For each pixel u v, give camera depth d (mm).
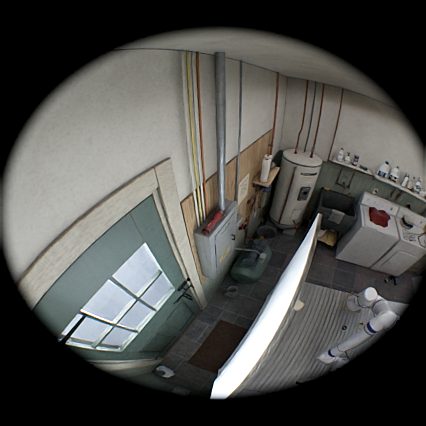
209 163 973
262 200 2096
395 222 2014
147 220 712
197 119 723
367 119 1598
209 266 1306
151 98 468
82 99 283
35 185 278
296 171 2137
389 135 1548
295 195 2390
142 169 589
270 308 1087
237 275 2177
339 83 1026
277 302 957
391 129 1469
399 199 2025
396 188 1957
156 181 646
